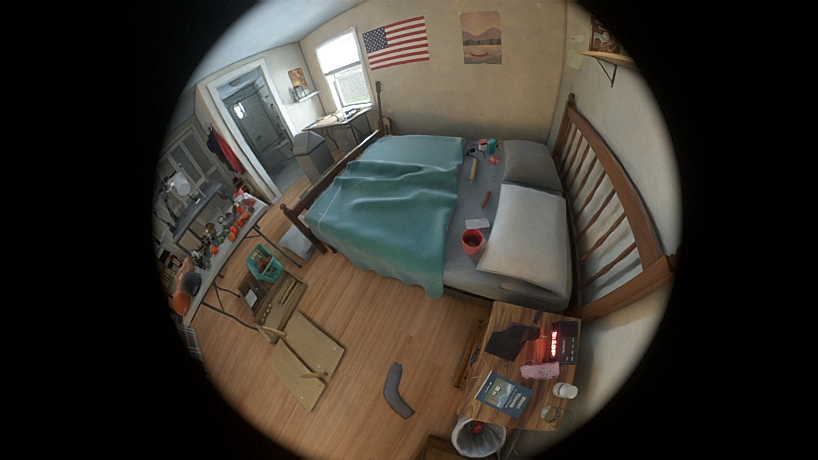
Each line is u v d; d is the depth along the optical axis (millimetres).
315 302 1300
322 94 2550
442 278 848
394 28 1439
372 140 1911
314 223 1207
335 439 563
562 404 288
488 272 768
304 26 1315
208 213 2321
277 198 2458
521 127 1819
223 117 1309
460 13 1112
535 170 1016
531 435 375
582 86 784
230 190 2759
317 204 1326
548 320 511
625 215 403
